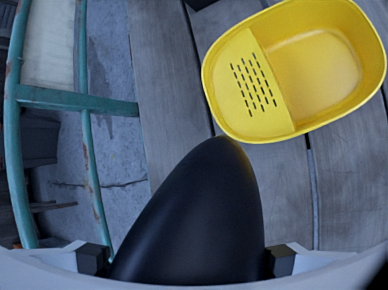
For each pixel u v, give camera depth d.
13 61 0.227
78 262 0.070
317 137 0.248
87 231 1.422
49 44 0.298
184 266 0.063
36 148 1.476
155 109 0.385
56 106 0.279
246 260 0.066
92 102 0.325
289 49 0.269
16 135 0.218
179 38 0.366
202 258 0.065
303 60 0.258
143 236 0.072
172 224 0.073
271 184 0.279
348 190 0.218
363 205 0.201
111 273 0.067
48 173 1.728
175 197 0.080
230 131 0.241
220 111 0.253
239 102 0.241
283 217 0.265
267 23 0.235
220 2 0.328
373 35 0.151
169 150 0.367
